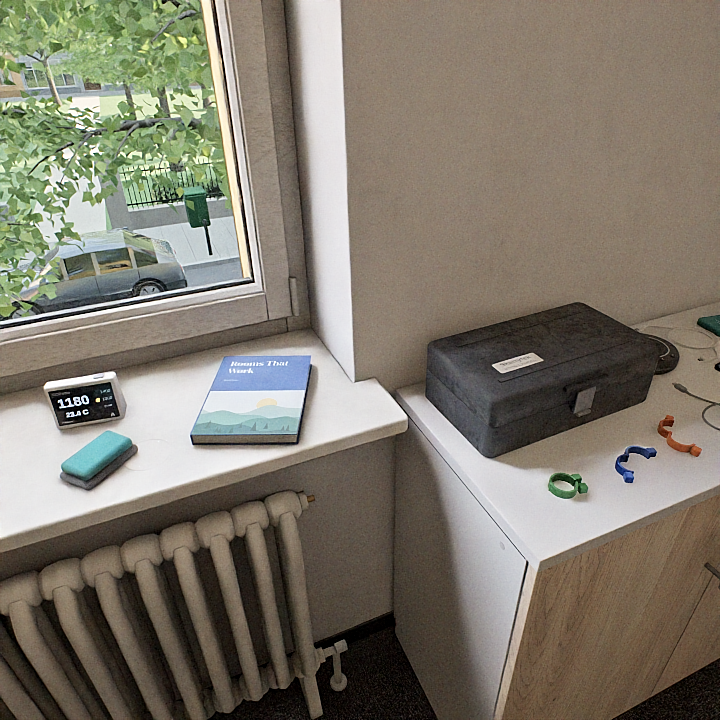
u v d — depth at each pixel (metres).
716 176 1.105
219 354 1.088
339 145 0.792
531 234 0.987
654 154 1.010
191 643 1.175
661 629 1.024
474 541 0.859
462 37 0.762
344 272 0.902
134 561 0.855
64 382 0.874
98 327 0.977
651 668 1.123
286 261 1.058
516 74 0.822
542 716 1.000
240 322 1.084
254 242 1.023
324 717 1.270
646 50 0.892
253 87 0.885
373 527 1.227
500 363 0.869
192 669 1.072
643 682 1.150
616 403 0.925
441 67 0.771
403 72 0.753
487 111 0.833
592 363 0.863
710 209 1.147
